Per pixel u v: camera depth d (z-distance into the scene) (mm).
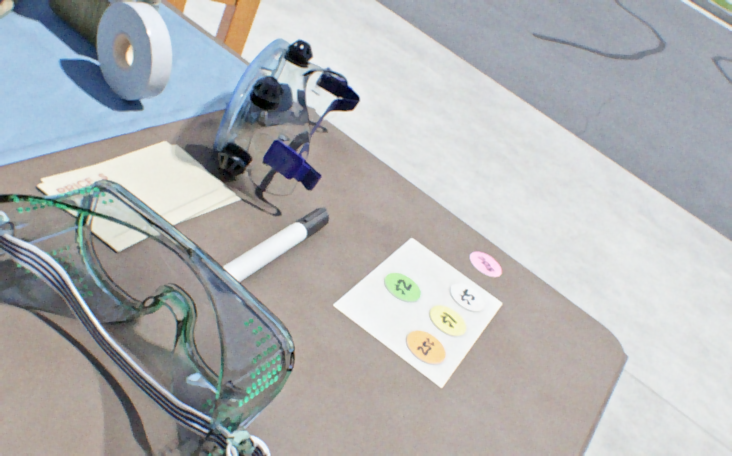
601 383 586
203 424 351
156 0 621
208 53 734
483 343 559
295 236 538
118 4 574
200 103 651
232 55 753
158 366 411
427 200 696
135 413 381
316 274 536
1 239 382
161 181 538
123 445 365
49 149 513
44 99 556
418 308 557
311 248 558
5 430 344
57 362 385
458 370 521
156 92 590
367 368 483
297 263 536
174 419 364
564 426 524
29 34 617
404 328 531
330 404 444
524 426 506
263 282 504
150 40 559
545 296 653
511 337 581
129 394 389
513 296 630
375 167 702
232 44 1156
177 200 529
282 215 575
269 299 493
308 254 550
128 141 562
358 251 582
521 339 585
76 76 598
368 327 514
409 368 501
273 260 527
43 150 510
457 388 506
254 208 566
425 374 502
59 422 359
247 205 565
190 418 355
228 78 711
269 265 521
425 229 653
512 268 666
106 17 588
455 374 517
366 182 672
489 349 556
